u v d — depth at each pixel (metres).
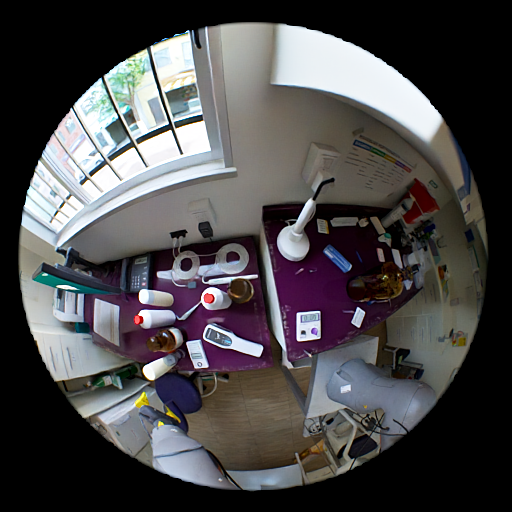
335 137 0.207
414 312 0.641
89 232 0.303
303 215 0.296
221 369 0.407
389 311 0.336
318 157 0.234
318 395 0.335
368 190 0.383
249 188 0.367
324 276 0.394
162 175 0.290
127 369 0.654
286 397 0.844
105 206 0.267
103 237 0.372
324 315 0.351
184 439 0.069
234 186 0.351
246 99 0.135
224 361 0.421
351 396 0.225
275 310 0.452
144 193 0.267
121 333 0.418
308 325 0.324
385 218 0.452
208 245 0.596
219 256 0.573
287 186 0.374
